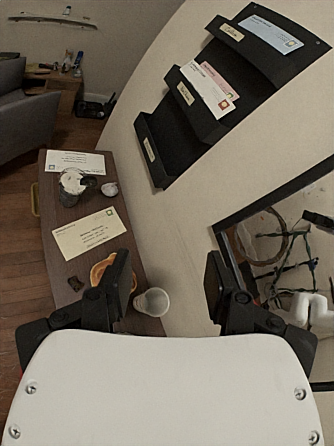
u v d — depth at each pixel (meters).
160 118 0.567
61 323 0.072
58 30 0.928
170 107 0.523
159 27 1.253
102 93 1.922
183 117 0.487
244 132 0.355
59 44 1.084
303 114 0.247
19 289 0.947
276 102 0.282
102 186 0.655
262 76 0.286
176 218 0.559
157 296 0.564
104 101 2.033
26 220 1.142
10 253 0.998
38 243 1.141
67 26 0.922
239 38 0.255
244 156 0.365
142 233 0.722
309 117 0.239
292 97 0.253
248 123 0.343
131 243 0.664
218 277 0.100
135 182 0.729
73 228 0.565
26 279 1.002
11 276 0.946
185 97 0.411
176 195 0.549
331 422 0.138
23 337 0.061
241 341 0.056
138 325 0.553
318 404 0.194
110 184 0.655
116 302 0.098
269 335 0.057
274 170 0.317
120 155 0.818
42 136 1.043
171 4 0.987
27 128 0.857
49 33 0.913
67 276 0.499
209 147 0.433
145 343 0.057
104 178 0.707
